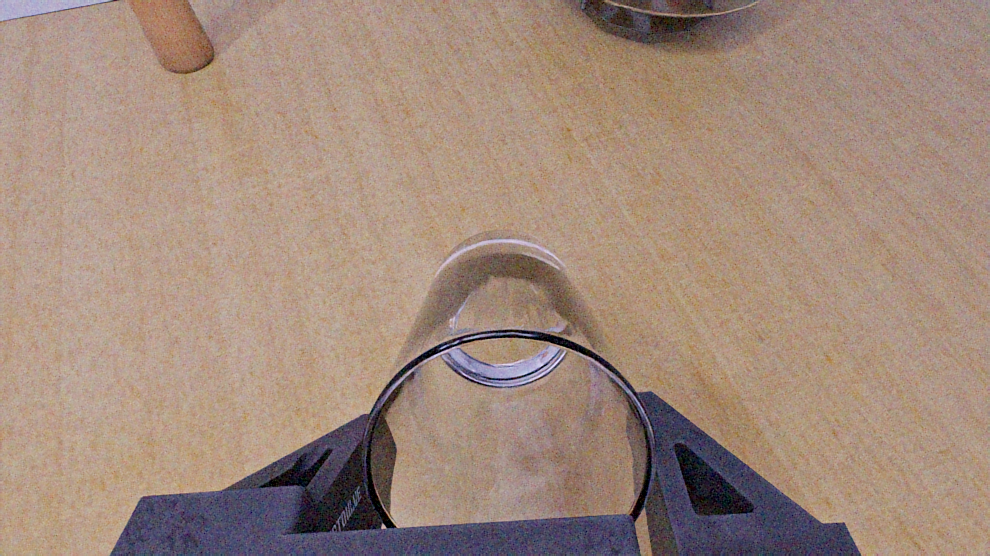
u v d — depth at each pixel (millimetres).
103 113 463
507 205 424
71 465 322
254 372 353
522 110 476
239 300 378
